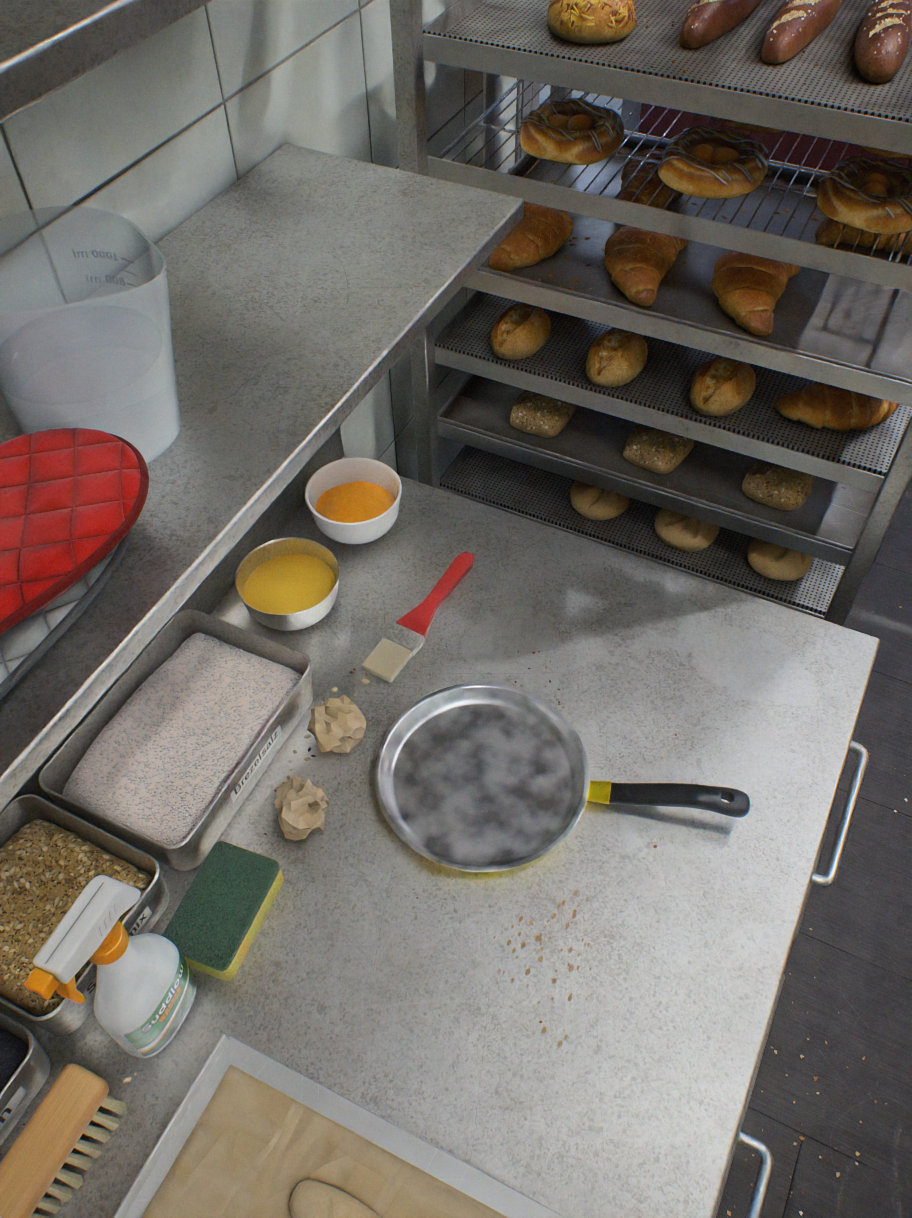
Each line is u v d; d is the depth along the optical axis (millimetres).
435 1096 827
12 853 924
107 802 962
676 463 1314
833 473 1134
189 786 972
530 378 1241
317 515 1178
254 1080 834
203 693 1043
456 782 1014
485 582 1192
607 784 991
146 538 651
